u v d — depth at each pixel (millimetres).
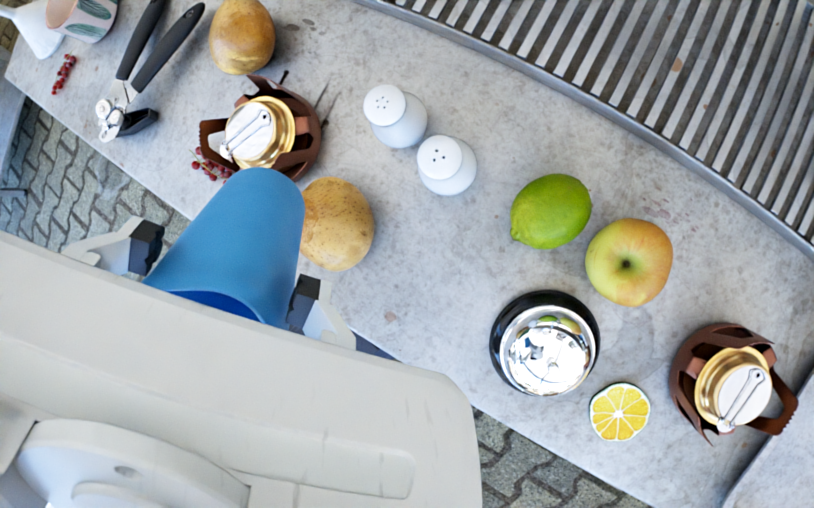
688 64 290
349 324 397
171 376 99
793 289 282
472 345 367
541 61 303
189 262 156
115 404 87
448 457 117
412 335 381
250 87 404
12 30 1664
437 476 110
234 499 78
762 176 281
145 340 103
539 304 331
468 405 141
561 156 332
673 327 318
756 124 259
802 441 281
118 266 145
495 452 1161
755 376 251
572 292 340
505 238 351
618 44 285
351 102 377
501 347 332
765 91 254
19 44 524
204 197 429
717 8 259
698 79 270
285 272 187
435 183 316
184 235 175
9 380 75
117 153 463
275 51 393
